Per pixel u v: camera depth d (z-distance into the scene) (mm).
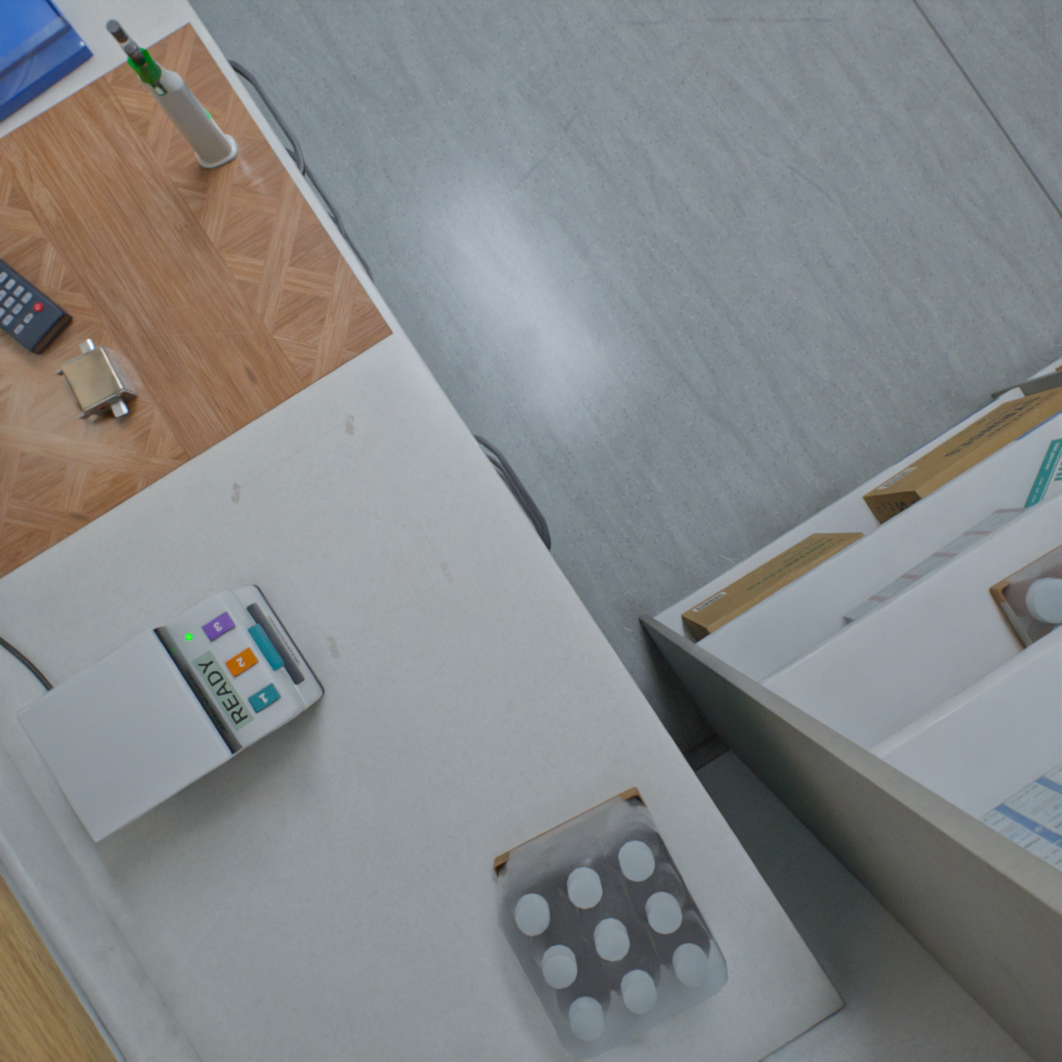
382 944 844
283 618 855
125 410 845
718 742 1718
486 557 857
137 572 857
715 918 845
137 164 869
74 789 716
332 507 859
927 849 548
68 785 716
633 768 850
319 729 851
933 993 796
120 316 864
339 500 859
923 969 831
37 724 718
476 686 853
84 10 877
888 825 620
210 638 738
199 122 794
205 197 868
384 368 864
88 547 858
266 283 865
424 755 851
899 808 551
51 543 856
